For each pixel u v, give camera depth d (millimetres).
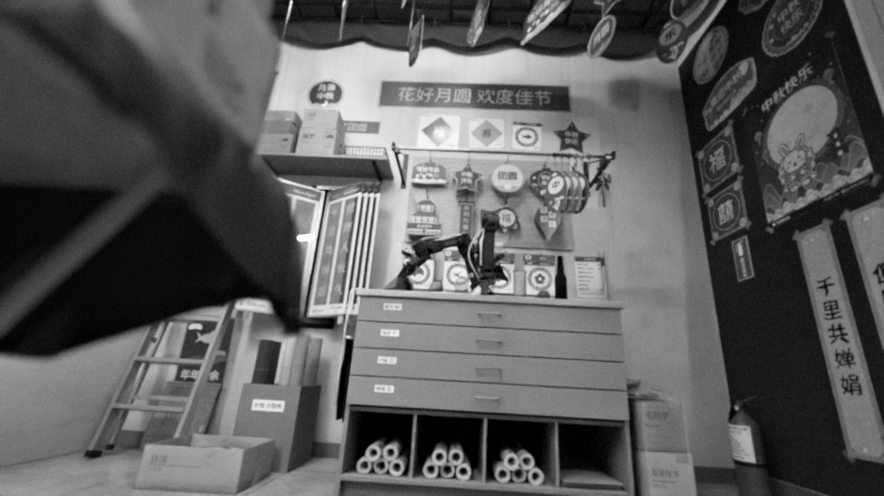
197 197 344
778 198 1929
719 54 2445
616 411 1552
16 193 541
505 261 2397
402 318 1677
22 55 278
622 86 2895
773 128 1983
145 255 524
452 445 1692
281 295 485
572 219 2567
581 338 1642
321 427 2190
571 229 2530
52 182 528
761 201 2040
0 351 498
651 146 2733
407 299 1703
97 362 2029
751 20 2181
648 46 2936
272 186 481
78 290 503
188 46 357
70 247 385
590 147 2736
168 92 288
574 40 2953
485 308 1686
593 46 2625
